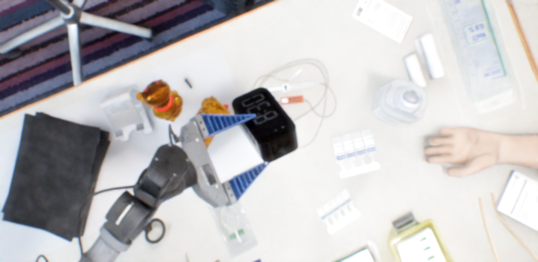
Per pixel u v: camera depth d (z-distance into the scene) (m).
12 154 1.604
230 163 1.604
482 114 1.610
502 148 1.558
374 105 1.551
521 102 1.611
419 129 1.608
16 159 1.558
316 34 1.617
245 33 1.617
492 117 1.609
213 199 1.225
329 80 1.612
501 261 1.596
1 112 2.349
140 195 1.121
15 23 2.361
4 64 2.356
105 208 1.599
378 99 1.506
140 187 1.127
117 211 1.104
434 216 1.600
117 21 2.270
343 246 1.597
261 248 1.597
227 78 1.611
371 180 1.603
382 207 1.601
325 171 1.604
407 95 1.375
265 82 1.612
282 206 1.601
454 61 1.614
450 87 1.612
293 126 1.299
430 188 1.603
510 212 1.575
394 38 1.614
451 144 1.570
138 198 1.147
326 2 1.620
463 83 1.612
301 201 1.601
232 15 2.303
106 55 2.357
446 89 1.612
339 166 1.605
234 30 1.617
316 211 1.600
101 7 2.364
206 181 1.221
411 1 1.620
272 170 1.604
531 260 1.596
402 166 1.605
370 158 1.605
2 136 1.605
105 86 1.611
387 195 1.602
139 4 2.364
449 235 1.598
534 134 1.608
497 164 1.577
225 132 1.606
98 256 1.121
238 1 2.008
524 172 1.604
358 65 1.614
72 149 1.559
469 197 1.602
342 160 1.605
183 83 1.611
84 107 1.608
